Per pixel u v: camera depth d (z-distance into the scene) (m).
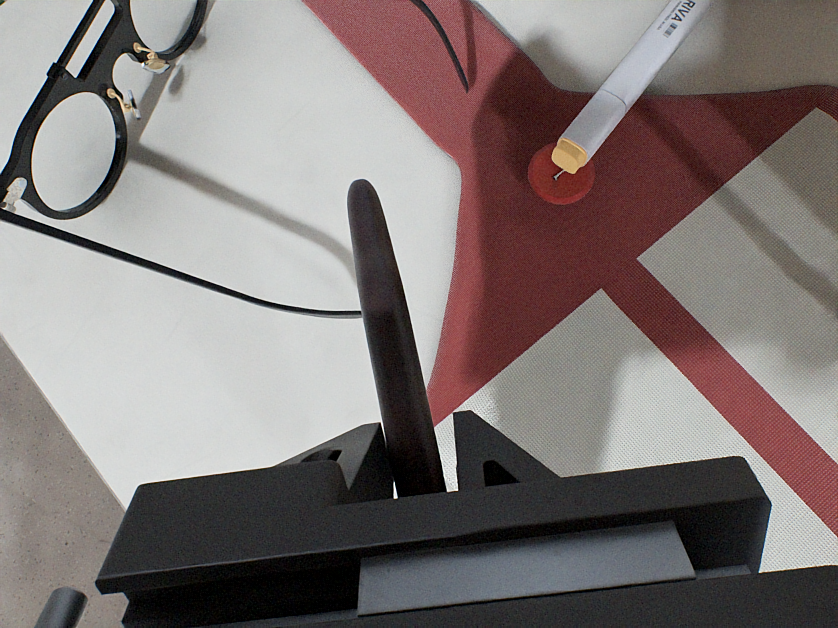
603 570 0.079
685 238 0.246
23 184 0.226
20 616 1.071
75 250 0.266
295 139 0.270
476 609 0.074
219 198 0.267
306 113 0.273
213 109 0.277
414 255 0.255
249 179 0.268
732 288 0.240
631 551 0.080
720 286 0.241
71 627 0.089
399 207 0.260
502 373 0.238
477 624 0.073
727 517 0.083
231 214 0.265
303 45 0.280
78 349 0.256
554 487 0.087
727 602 0.071
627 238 0.248
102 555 1.083
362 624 0.075
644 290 0.243
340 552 0.085
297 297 0.254
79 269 0.264
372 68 0.272
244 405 0.246
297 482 0.095
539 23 0.274
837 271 0.238
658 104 0.258
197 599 0.094
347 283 0.254
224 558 0.086
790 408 0.229
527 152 0.259
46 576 1.082
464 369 0.240
